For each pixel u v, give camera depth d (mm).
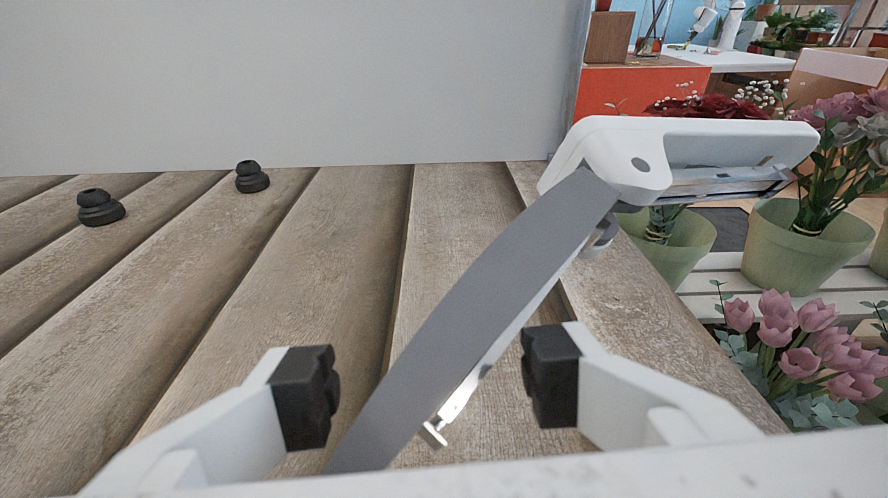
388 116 788
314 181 775
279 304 452
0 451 305
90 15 681
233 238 588
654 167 142
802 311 632
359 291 469
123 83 746
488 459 291
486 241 561
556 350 78
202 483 57
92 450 305
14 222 656
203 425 64
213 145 817
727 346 593
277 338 405
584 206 122
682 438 52
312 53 721
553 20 695
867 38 3735
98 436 315
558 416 79
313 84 752
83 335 416
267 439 75
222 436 66
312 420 78
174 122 789
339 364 373
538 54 726
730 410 57
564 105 773
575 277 481
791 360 605
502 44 716
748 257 870
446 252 538
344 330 413
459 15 689
